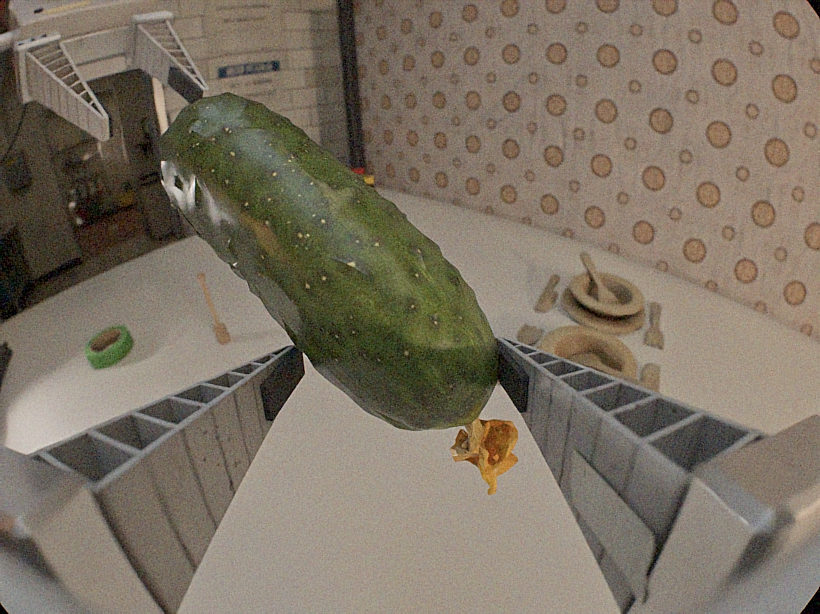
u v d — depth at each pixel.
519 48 0.608
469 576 0.212
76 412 0.343
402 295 0.079
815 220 0.314
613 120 0.543
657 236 0.569
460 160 0.864
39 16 0.077
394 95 0.930
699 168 0.456
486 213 0.872
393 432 0.336
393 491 0.281
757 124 0.342
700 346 0.395
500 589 0.200
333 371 0.090
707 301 0.486
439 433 0.332
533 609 0.183
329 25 1.143
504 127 0.729
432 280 0.084
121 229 4.529
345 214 0.083
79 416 0.337
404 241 0.086
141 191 3.379
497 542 0.233
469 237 0.740
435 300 0.082
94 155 5.056
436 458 0.308
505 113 0.710
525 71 0.626
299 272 0.081
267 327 0.499
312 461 0.309
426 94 0.847
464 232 0.766
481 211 0.884
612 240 0.648
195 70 0.127
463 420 0.090
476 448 0.098
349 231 0.081
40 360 0.434
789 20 0.210
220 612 0.180
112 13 0.112
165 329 0.506
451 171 0.902
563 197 0.696
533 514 0.250
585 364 0.358
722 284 0.493
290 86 1.157
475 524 0.249
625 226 0.614
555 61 0.569
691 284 0.536
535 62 0.600
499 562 0.219
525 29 0.576
